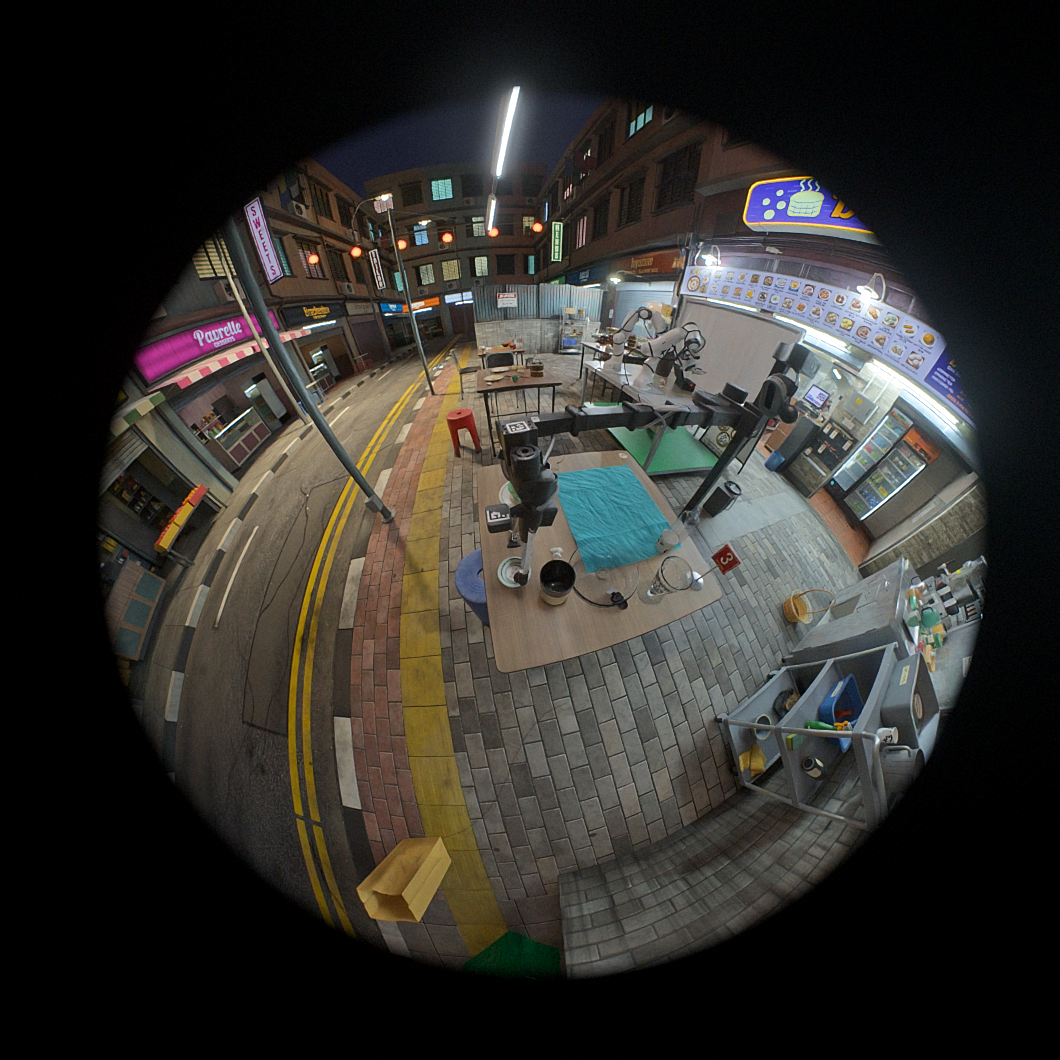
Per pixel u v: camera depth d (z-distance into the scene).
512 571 0.606
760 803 0.348
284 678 0.804
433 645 1.119
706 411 0.417
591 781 0.706
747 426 0.460
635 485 0.833
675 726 0.842
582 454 0.947
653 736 0.824
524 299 4.179
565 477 0.849
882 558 0.935
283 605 1.119
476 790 0.664
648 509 0.759
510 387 1.531
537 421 0.333
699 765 0.678
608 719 0.904
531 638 0.508
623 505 0.767
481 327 4.548
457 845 0.446
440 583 1.355
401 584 1.335
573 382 3.693
